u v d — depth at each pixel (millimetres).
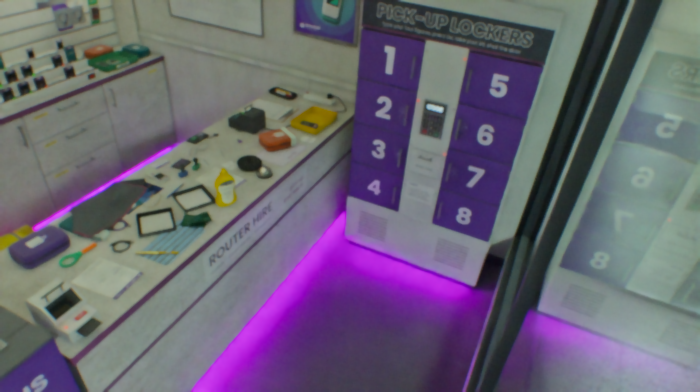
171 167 2414
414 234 3023
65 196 3317
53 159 3143
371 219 3118
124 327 1728
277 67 3280
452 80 2394
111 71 3396
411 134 2658
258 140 2698
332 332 2781
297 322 2822
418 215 2931
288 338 2724
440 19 2264
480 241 2827
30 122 2920
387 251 3203
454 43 2294
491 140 2468
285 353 2641
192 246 1954
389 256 3316
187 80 3752
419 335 2808
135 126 3701
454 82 2395
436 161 2677
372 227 3151
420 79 2467
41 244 1814
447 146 2598
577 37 2401
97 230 1975
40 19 3199
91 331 1539
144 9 3568
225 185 2119
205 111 3842
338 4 2863
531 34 2123
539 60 2164
